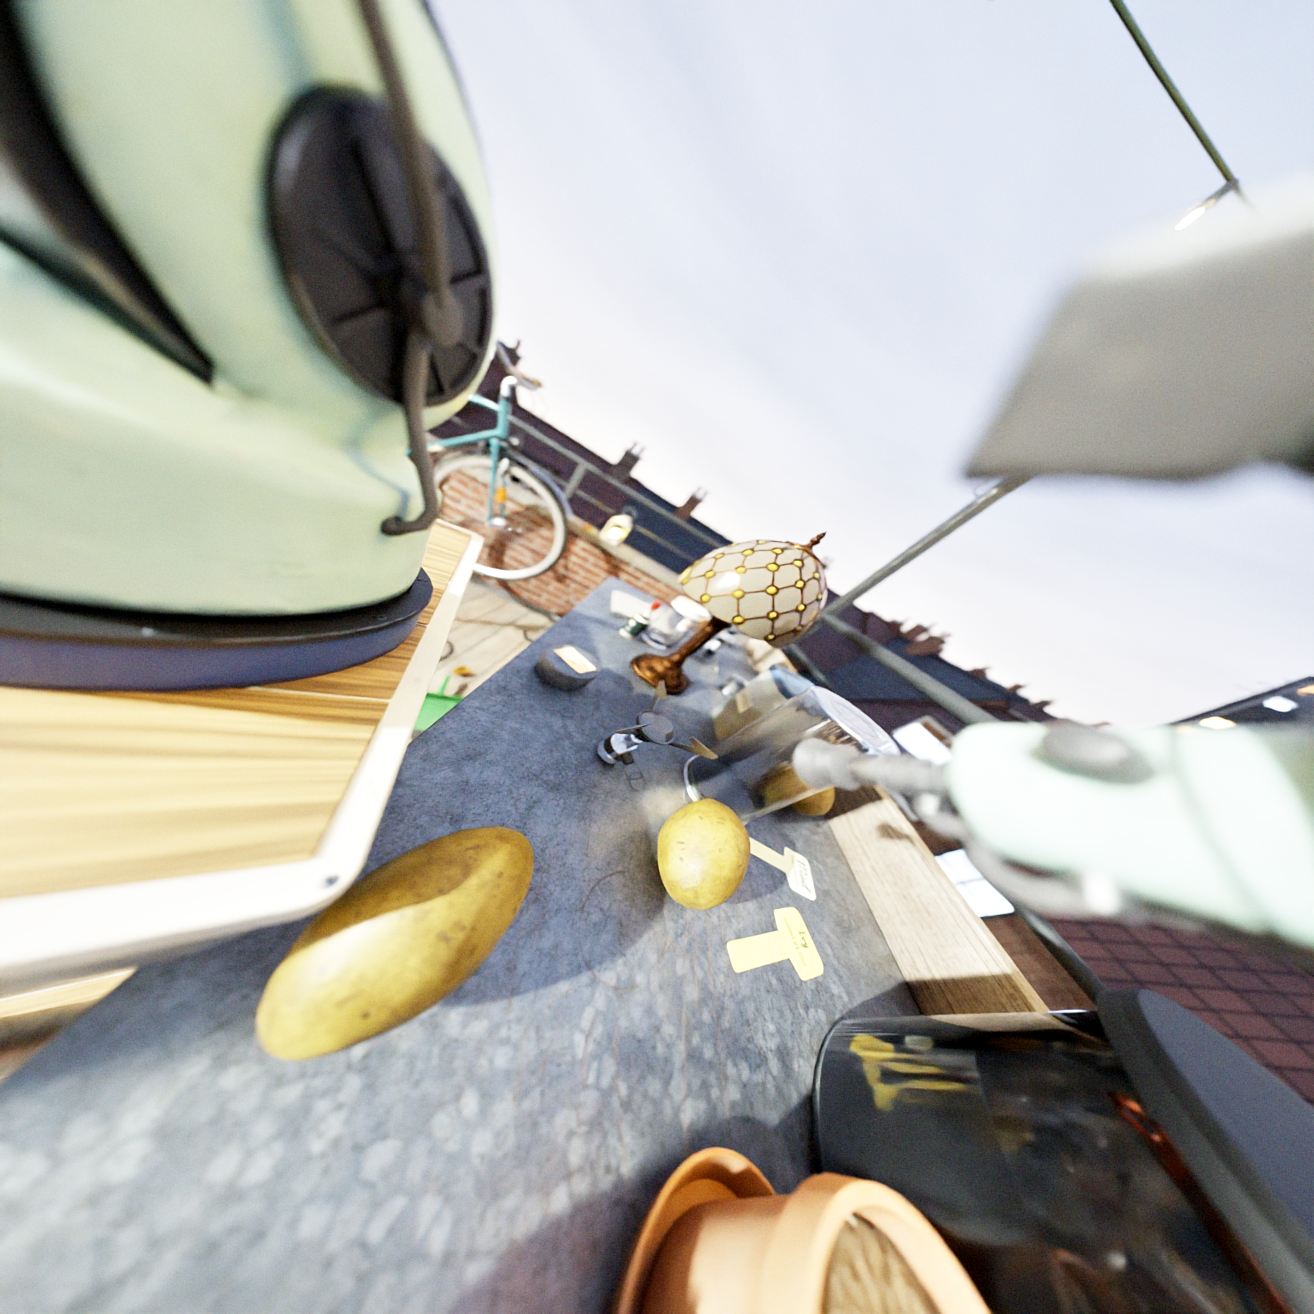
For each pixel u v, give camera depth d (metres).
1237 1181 0.095
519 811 0.231
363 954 0.109
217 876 0.092
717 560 0.378
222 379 0.082
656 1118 0.147
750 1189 0.139
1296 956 0.055
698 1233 0.117
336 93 0.059
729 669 0.754
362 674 0.167
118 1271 0.082
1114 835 0.053
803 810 0.376
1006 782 0.066
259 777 0.113
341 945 0.110
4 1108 0.090
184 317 0.070
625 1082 0.152
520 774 0.255
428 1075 0.127
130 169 0.054
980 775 0.070
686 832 0.234
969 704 0.565
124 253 0.062
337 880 0.103
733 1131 0.156
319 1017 0.100
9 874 0.076
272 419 0.093
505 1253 0.107
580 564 1.897
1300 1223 0.087
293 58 0.056
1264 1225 0.089
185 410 0.080
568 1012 0.161
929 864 0.320
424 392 0.113
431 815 0.201
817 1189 0.107
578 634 0.506
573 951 0.182
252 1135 0.103
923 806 0.086
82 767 0.095
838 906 0.313
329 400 0.097
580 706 0.363
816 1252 0.092
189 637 0.107
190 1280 0.085
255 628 0.122
